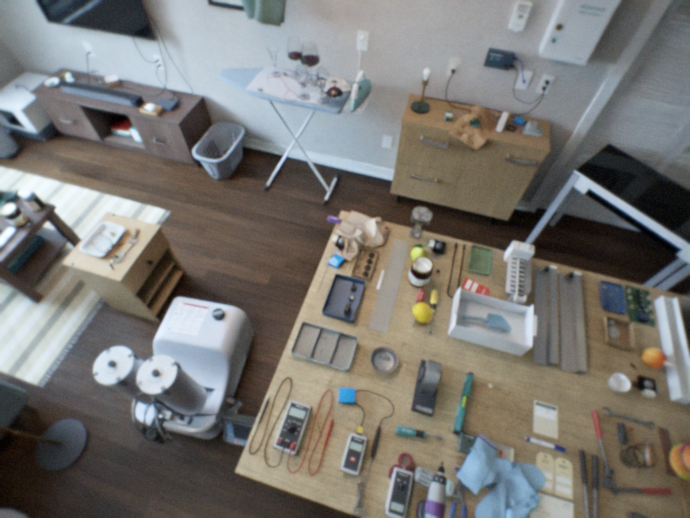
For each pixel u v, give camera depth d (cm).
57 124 324.0
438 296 164.2
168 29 263.9
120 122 329.8
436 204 301.7
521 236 285.6
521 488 123.4
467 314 159.3
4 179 305.5
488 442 129.5
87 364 223.1
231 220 287.4
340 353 148.5
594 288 168.4
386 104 262.9
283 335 236.7
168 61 286.4
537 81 220.9
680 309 163.4
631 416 137.7
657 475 126.9
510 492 123.2
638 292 166.2
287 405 137.4
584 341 150.4
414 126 234.9
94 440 200.2
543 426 135.2
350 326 155.4
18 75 336.0
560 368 147.4
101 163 319.1
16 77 334.8
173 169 316.8
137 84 306.6
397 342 152.0
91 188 302.7
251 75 242.7
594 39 185.4
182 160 319.4
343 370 145.1
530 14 194.9
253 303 248.7
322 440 131.1
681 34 184.6
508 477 125.0
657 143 231.9
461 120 228.8
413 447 130.6
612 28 188.9
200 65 281.1
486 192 260.4
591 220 296.5
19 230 223.6
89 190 300.6
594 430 134.8
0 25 304.1
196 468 194.4
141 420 189.7
